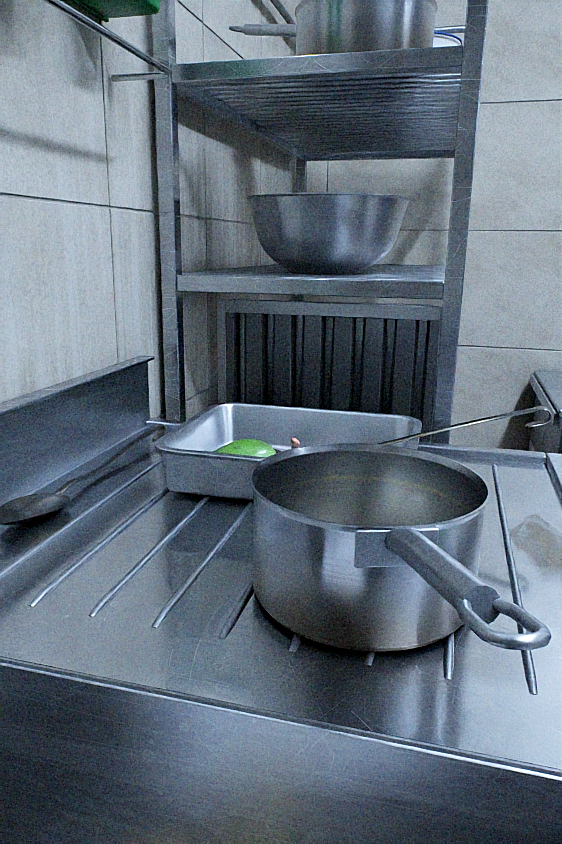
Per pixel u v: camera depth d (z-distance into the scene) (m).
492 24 1.892
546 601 0.587
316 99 1.264
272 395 1.452
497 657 0.506
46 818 0.521
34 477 0.832
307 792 0.447
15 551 0.670
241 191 1.581
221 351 1.434
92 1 0.850
